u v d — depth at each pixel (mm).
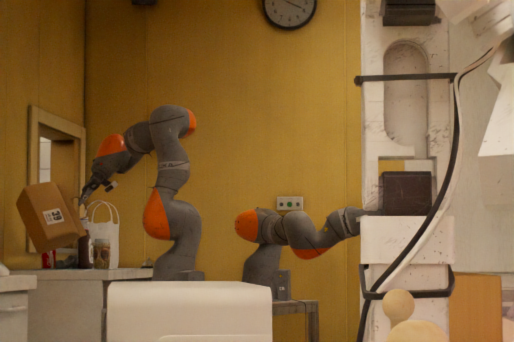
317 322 5333
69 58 5820
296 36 5991
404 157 662
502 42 418
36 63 5269
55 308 4538
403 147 655
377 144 656
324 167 5914
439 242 644
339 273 5858
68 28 5808
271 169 5946
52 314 4538
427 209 650
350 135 5913
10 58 4904
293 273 5886
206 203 5972
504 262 3377
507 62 413
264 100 5982
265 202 5935
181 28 6069
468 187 3450
